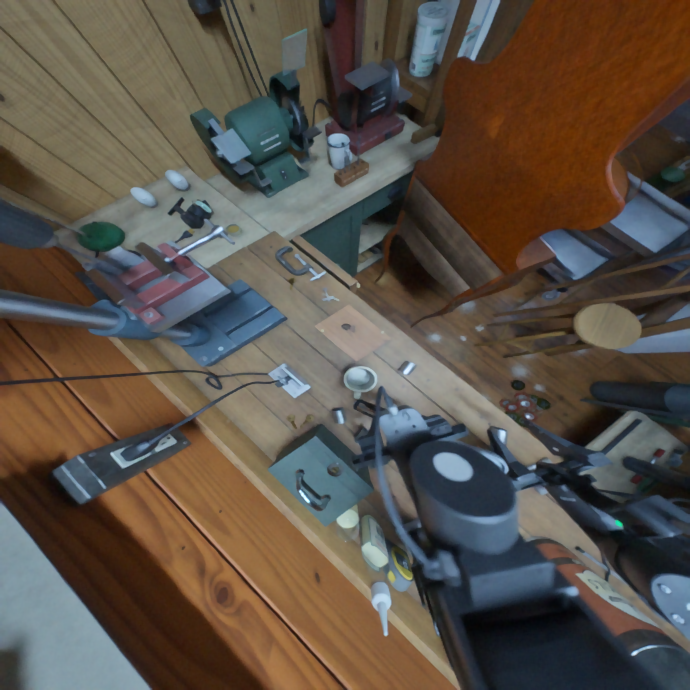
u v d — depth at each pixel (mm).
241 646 204
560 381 1359
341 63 543
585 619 82
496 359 1384
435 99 667
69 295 449
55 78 400
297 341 491
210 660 185
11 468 195
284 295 511
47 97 411
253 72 542
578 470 242
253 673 196
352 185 686
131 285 275
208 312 472
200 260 570
